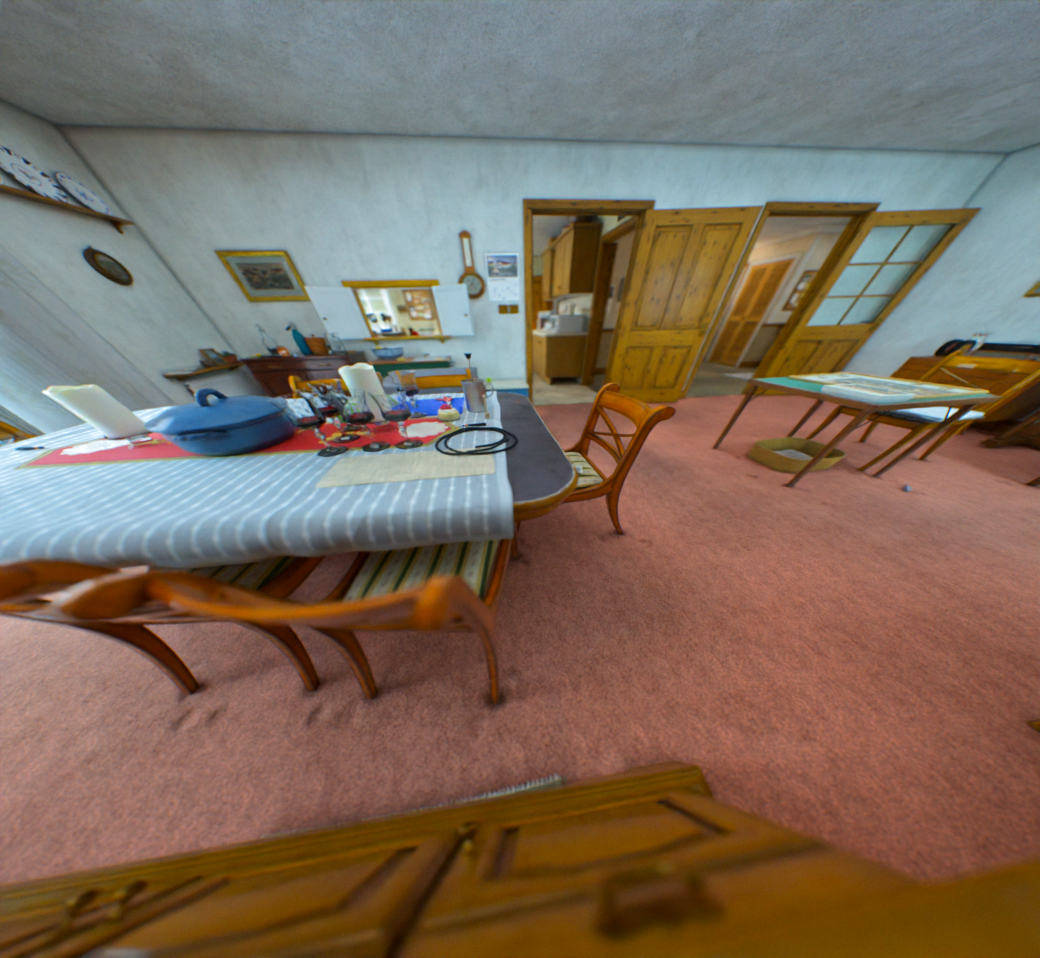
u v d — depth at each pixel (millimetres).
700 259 2311
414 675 838
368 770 663
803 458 1890
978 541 1260
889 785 623
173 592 314
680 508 1525
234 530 483
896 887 193
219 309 2276
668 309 2584
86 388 700
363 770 663
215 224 1925
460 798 621
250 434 733
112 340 1685
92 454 787
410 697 789
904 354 2793
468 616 430
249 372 2644
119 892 339
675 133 1786
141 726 746
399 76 1316
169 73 1268
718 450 2153
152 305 1921
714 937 157
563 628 953
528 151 1846
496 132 1731
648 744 691
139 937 287
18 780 662
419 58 1228
